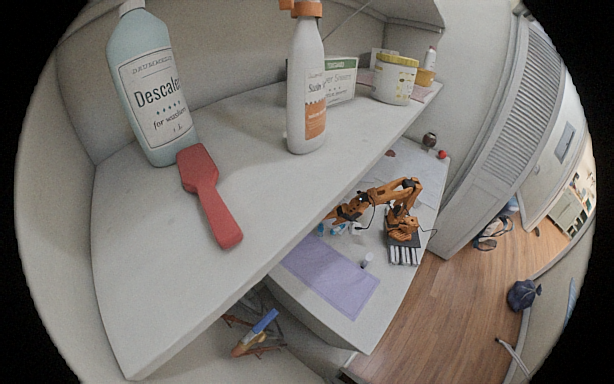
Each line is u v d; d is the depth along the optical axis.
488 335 0.853
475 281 1.243
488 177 0.845
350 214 0.547
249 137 0.279
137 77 0.137
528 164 0.598
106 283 0.107
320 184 0.200
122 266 0.123
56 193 0.093
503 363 0.580
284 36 0.478
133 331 0.086
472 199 0.999
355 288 0.544
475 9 0.400
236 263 0.137
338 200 0.201
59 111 0.115
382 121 0.326
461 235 1.200
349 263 0.607
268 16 0.396
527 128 0.520
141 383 0.066
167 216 0.169
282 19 0.432
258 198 0.186
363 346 0.417
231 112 0.369
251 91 0.492
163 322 0.097
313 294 0.536
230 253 0.143
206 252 0.142
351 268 0.594
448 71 0.783
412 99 0.468
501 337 0.782
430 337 0.997
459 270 1.351
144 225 0.159
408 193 0.479
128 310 0.097
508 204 1.096
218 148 0.260
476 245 1.411
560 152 0.882
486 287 1.174
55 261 0.059
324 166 0.223
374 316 0.478
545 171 1.276
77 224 0.124
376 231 0.696
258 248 0.147
